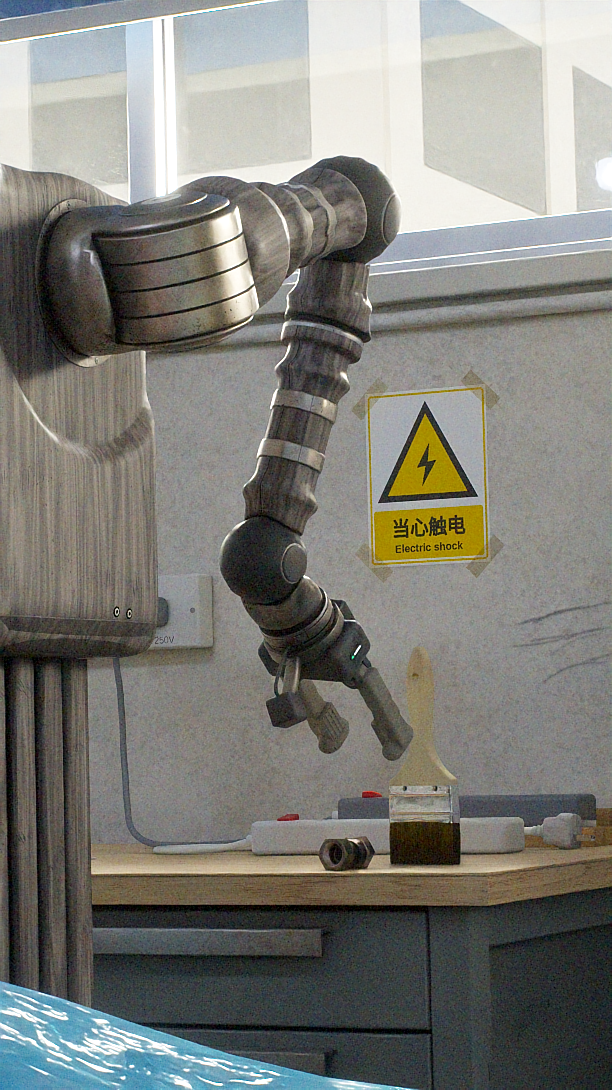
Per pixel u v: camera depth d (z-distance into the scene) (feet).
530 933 8.216
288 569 7.503
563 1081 8.692
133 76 11.432
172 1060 2.008
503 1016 8.296
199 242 6.565
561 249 10.517
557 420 10.220
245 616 10.754
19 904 6.666
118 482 6.905
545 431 10.239
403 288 10.436
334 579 10.592
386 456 10.518
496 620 10.286
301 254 7.120
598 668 10.098
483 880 7.675
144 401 7.107
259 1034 8.057
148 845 10.240
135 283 6.598
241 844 9.401
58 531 6.656
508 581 10.273
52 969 6.772
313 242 7.235
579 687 10.127
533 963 8.526
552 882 8.093
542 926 8.302
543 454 10.237
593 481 10.144
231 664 10.770
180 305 6.587
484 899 7.671
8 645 6.498
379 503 10.521
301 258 7.127
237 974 8.099
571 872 8.230
